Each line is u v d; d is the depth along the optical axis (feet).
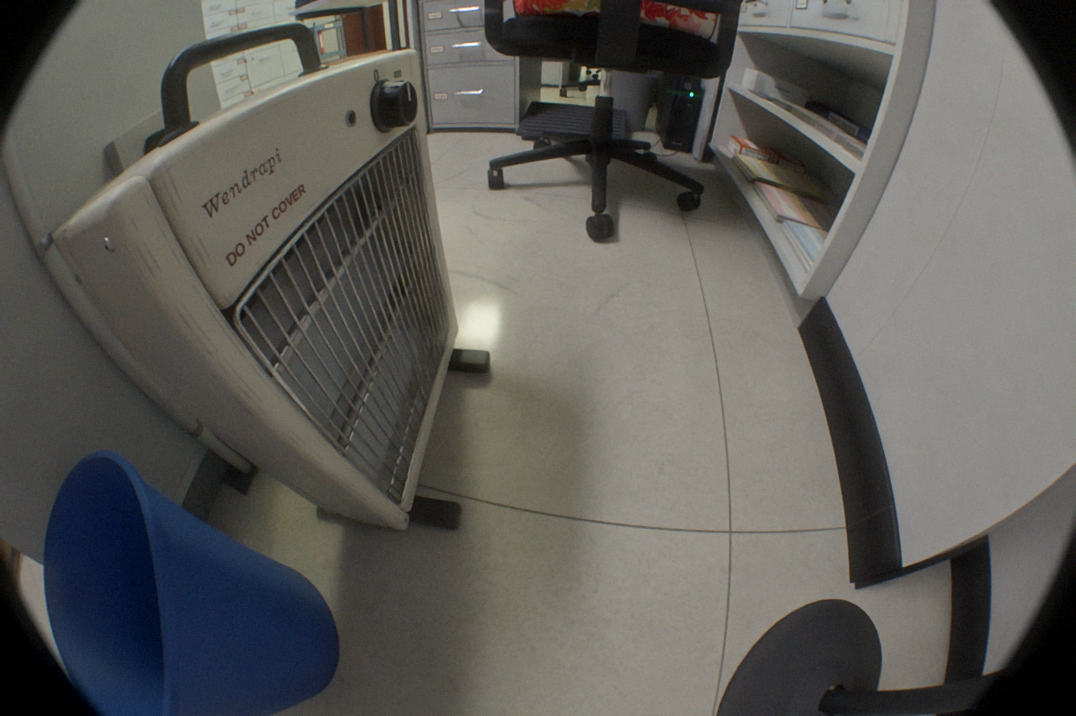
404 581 1.106
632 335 1.939
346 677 0.805
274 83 6.492
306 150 0.480
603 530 1.268
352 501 0.819
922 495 0.751
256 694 0.379
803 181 2.914
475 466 1.442
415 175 1.062
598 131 2.722
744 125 3.318
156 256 0.240
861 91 2.173
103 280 0.234
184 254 0.289
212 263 0.335
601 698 0.820
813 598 0.960
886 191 1.121
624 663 0.911
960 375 0.676
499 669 0.904
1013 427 0.357
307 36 0.518
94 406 0.538
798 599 0.975
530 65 4.035
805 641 0.794
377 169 1.043
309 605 0.849
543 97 6.257
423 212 1.173
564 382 1.731
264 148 0.380
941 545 0.548
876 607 0.826
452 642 0.964
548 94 6.528
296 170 0.469
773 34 1.811
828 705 0.491
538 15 1.706
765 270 2.427
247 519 1.166
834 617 0.834
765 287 2.283
